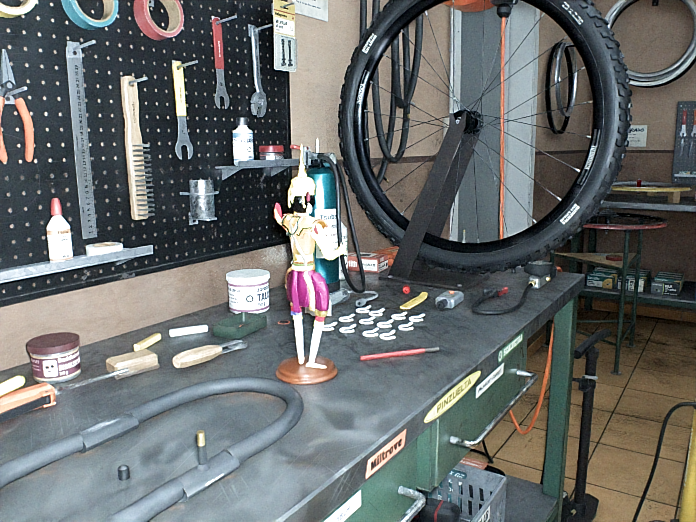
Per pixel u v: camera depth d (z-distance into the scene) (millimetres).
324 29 1552
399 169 1960
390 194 1926
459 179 1486
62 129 982
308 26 1496
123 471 605
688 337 3772
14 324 946
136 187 1073
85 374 897
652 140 4050
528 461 2325
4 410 739
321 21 1538
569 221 1277
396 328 1113
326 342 1038
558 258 3836
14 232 915
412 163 2032
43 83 946
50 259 926
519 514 1569
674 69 3778
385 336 1067
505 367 1080
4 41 870
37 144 931
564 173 3762
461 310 1228
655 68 3961
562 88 3544
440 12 2100
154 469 628
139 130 1068
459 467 1514
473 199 2933
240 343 1010
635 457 2330
